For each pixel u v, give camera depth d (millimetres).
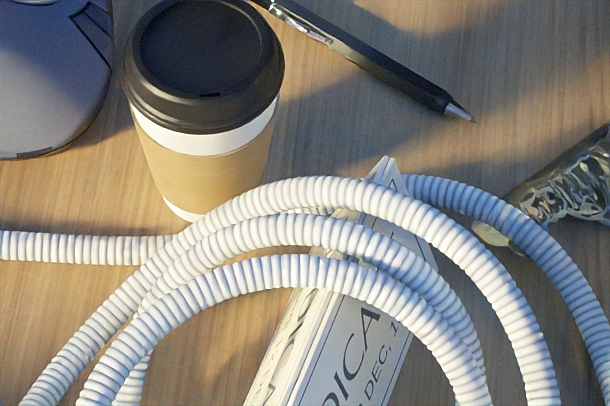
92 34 774
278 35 803
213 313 727
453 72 794
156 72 662
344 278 637
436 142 774
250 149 689
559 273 712
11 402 704
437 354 642
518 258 744
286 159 768
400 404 707
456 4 815
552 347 722
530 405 641
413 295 641
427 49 801
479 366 660
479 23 809
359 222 663
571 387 712
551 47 803
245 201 682
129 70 666
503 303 643
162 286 671
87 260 730
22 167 763
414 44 802
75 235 733
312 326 641
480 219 723
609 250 747
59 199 755
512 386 712
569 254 745
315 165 766
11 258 730
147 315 633
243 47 669
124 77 671
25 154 752
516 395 710
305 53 798
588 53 801
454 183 726
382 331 691
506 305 643
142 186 759
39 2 763
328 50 800
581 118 782
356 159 769
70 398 705
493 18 811
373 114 781
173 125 661
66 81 755
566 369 716
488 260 645
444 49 801
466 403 642
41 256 729
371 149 771
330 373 650
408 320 640
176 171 698
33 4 762
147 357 678
